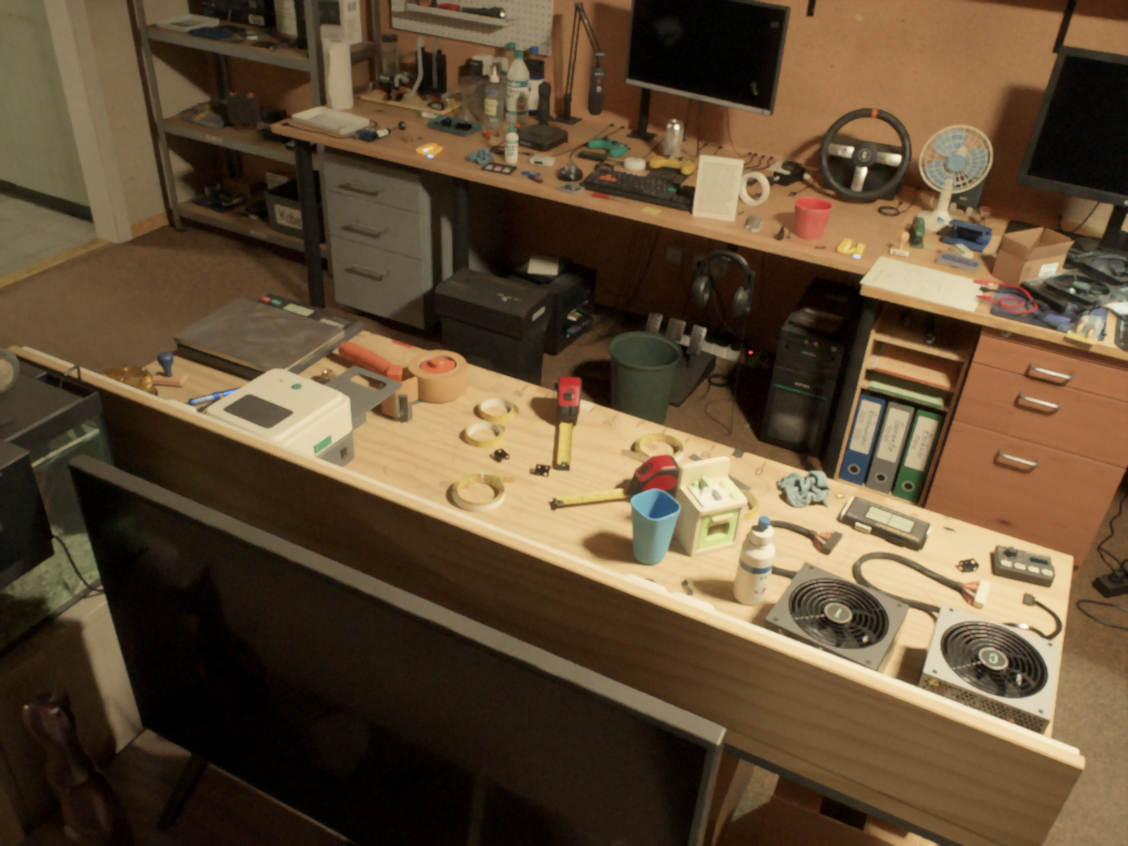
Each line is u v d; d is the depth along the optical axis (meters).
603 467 1.696
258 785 1.473
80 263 4.154
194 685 1.412
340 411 1.589
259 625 1.249
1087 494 2.650
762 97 3.079
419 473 1.654
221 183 4.775
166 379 1.825
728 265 3.730
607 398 3.484
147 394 1.534
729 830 1.849
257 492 1.474
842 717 1.148
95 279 4.039
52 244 4.294
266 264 4.240
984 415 2.677
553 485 1.646
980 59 3.030
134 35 4.095
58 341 3.612
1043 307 2.566
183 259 4.238
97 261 4.178
